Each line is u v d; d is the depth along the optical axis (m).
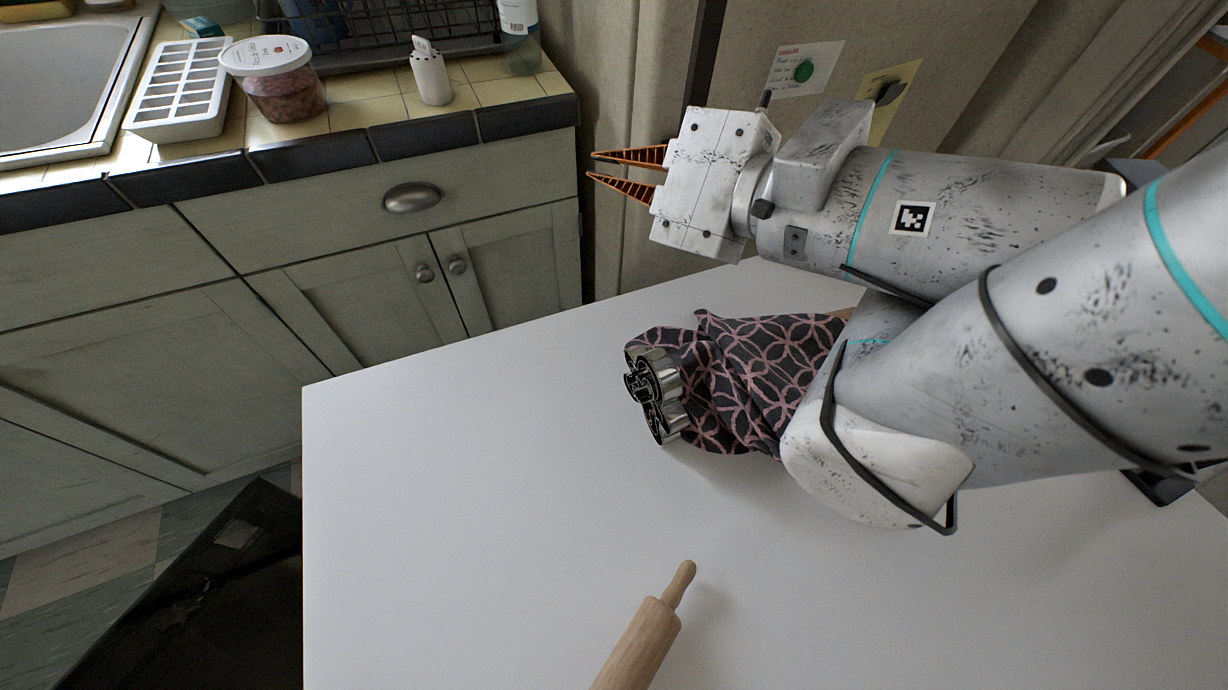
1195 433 0.153
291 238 0.713
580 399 0.579
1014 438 0.198
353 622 0.427
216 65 0.674
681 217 0.391
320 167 0.629
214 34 0.728
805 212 0.313
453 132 0.669
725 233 0.372
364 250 0.783
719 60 0.590
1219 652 0.445
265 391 0.949
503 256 0.938
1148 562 0.492
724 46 0.577
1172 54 0.816
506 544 0.473
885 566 0.478
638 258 0.838
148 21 0.780
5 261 0.579
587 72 0.758
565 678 0.409
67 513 0.980
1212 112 1.954
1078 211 0.235
